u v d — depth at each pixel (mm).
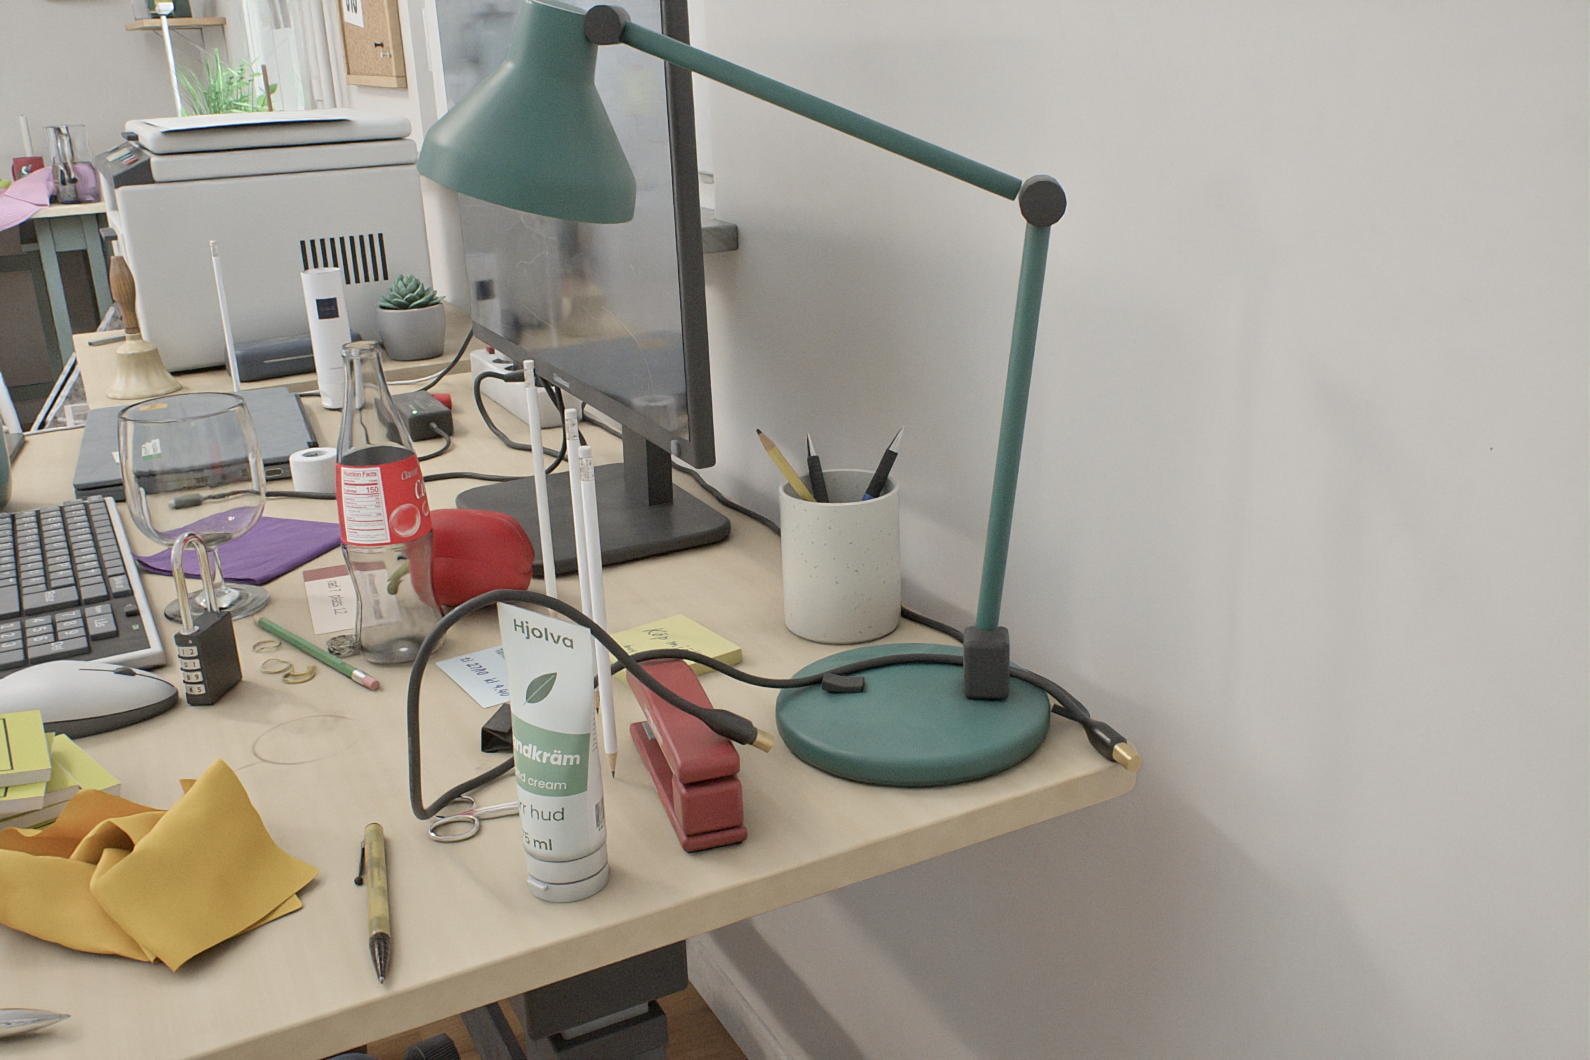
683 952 771
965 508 1049
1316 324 725
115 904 649
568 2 1002
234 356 1633
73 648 958
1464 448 660
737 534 1182
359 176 1817
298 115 1881
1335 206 701
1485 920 698
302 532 1214
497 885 706
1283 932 828
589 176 733
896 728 801
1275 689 798
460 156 721
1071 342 903
